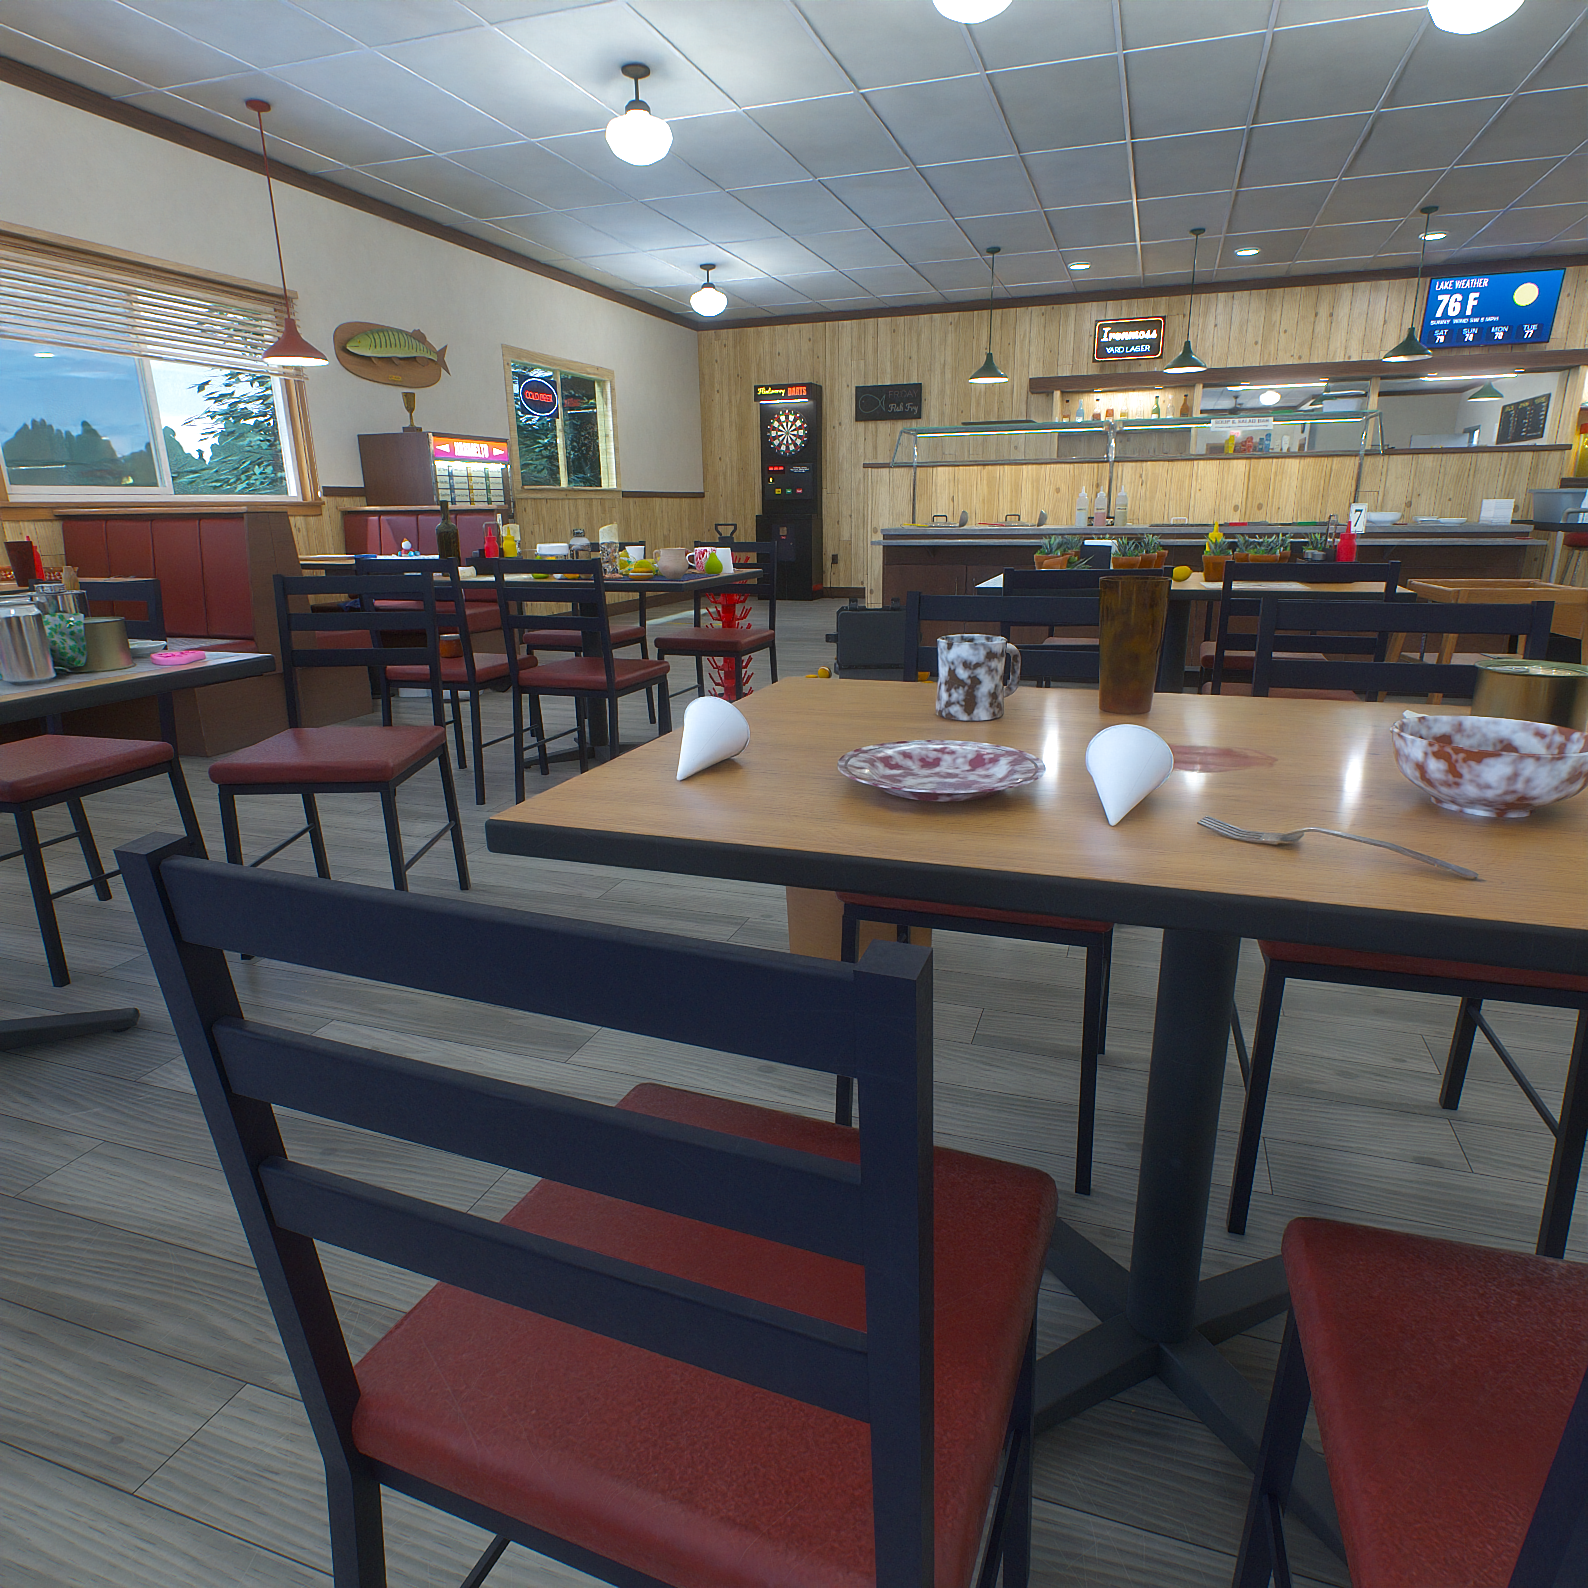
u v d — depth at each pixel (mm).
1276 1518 817
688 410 10842
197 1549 1013
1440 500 5506
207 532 4446
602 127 5261
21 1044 1945
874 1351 409
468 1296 707
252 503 5713
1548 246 8072
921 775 945
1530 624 1486
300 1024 2047
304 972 2278
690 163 5832
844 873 753
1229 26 4234
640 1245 754
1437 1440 589
